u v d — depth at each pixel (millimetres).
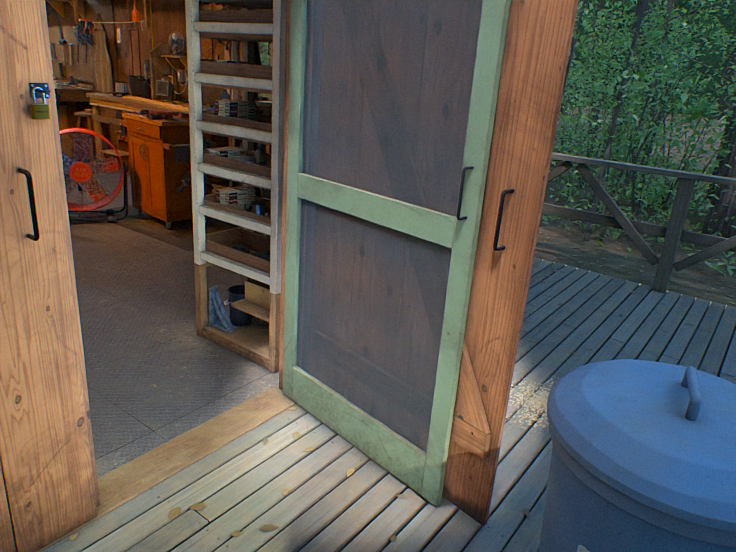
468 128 1531
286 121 2157
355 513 1874
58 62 7753
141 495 1885
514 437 2335
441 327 1760
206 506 1858
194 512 1829
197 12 2480
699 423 1023
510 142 1515
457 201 1623
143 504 1848
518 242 1552
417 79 1648
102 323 3046
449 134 1600
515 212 1542
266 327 3010
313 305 2230
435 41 1577
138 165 4855
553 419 1113
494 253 1617
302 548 1729
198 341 2929
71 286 1537
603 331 3409
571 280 4251
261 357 2723
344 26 1830
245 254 2680
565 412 1098
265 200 2889
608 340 3293
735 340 3418
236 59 5817
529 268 1548
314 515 1854
